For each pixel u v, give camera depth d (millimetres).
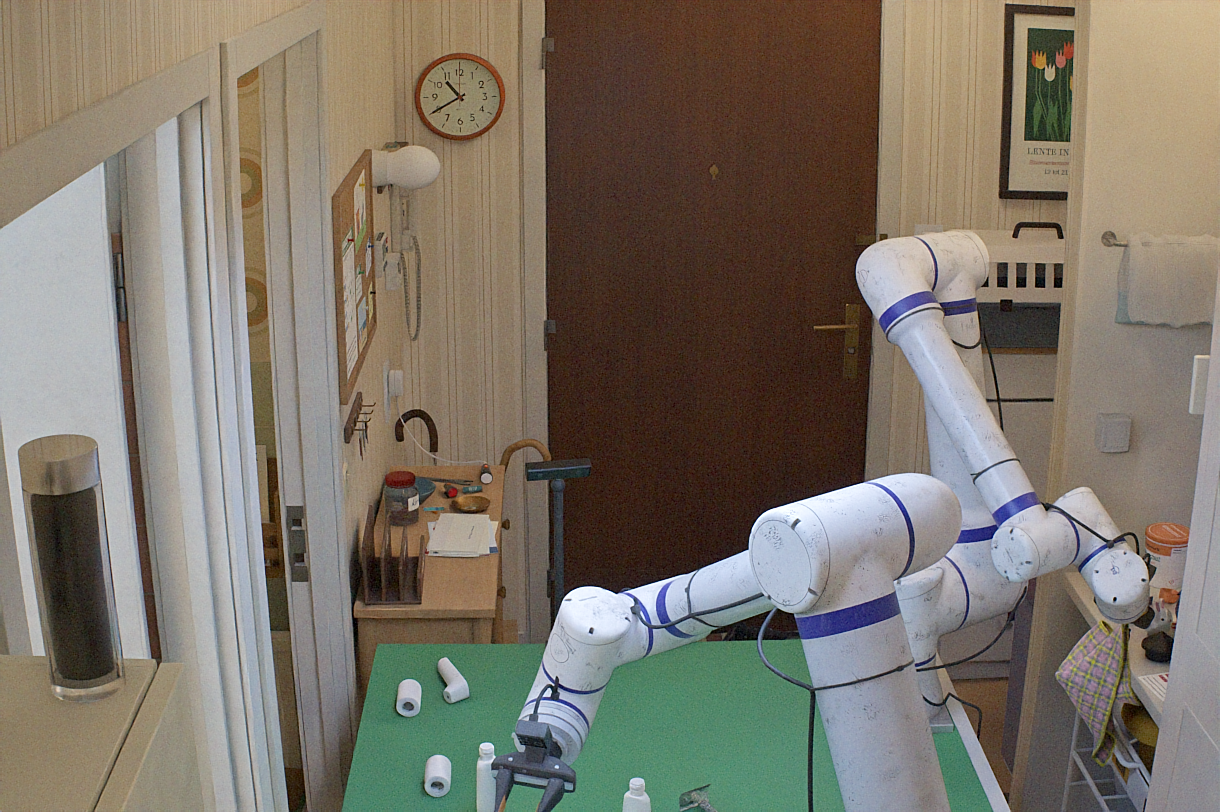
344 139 3459
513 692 3155
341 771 3477
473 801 2764
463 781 2829
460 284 4744
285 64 3016
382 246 4016
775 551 1820
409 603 3481
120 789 822
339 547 3323
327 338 3188
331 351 3196
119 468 2075
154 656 2266
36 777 824
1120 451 3367
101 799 811
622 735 2993
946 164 4677
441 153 4625
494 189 4662
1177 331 3337
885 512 1837
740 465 4941
